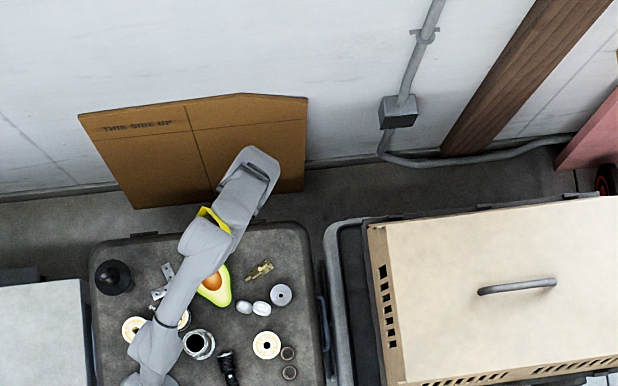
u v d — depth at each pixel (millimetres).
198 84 1922
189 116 2082
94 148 2320
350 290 2340
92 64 1730
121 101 1972
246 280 2077
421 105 2289
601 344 1958
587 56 2049
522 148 2720
